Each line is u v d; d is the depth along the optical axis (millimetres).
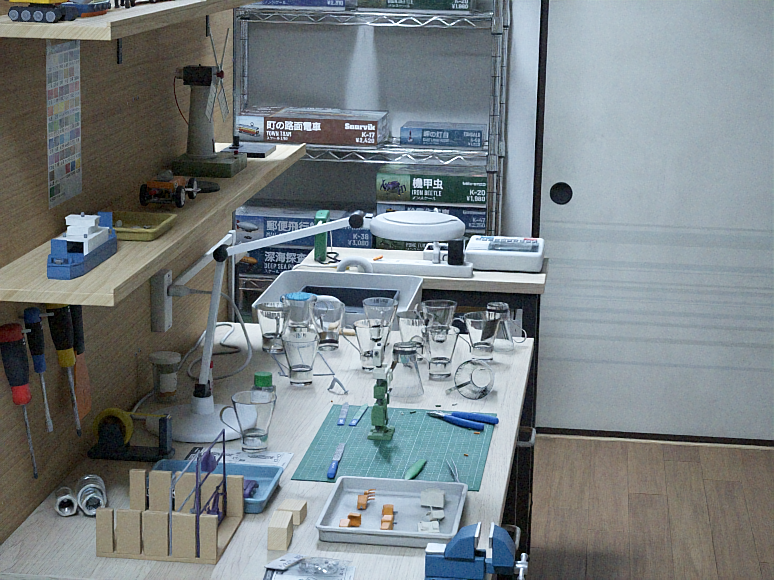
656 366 5080
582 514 4493
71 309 2377
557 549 4244
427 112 4984
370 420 2731
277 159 3088
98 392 2587
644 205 4988
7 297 2029
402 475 2472
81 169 2447
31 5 2009
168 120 2924
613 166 4976
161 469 2444
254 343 3197
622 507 4552
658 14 4874
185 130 3046
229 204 2618
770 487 4737
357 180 5050
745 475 4833
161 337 2948
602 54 4915
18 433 2234
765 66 4867
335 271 3836
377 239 4805
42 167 2278
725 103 4901
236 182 2827
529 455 3871
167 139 2924
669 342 5060
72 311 2378
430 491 2335
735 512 4534
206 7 2406
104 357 2610
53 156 2320
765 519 4487
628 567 4138
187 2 2443
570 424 5147
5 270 2126
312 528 2261
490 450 2601
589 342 5089
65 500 2296
